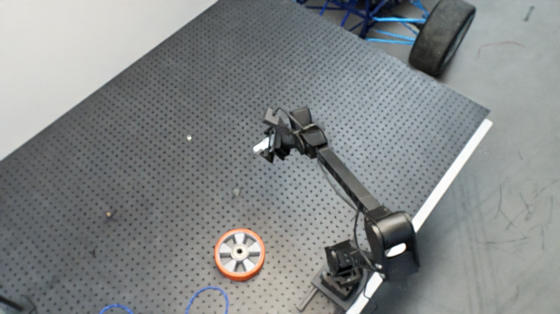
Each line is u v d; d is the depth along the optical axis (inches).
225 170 64.53
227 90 72.54
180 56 76.13
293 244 58.80
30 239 58.64
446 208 92.45
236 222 60.32
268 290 55.61
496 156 99.32
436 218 91.24
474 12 100.03
